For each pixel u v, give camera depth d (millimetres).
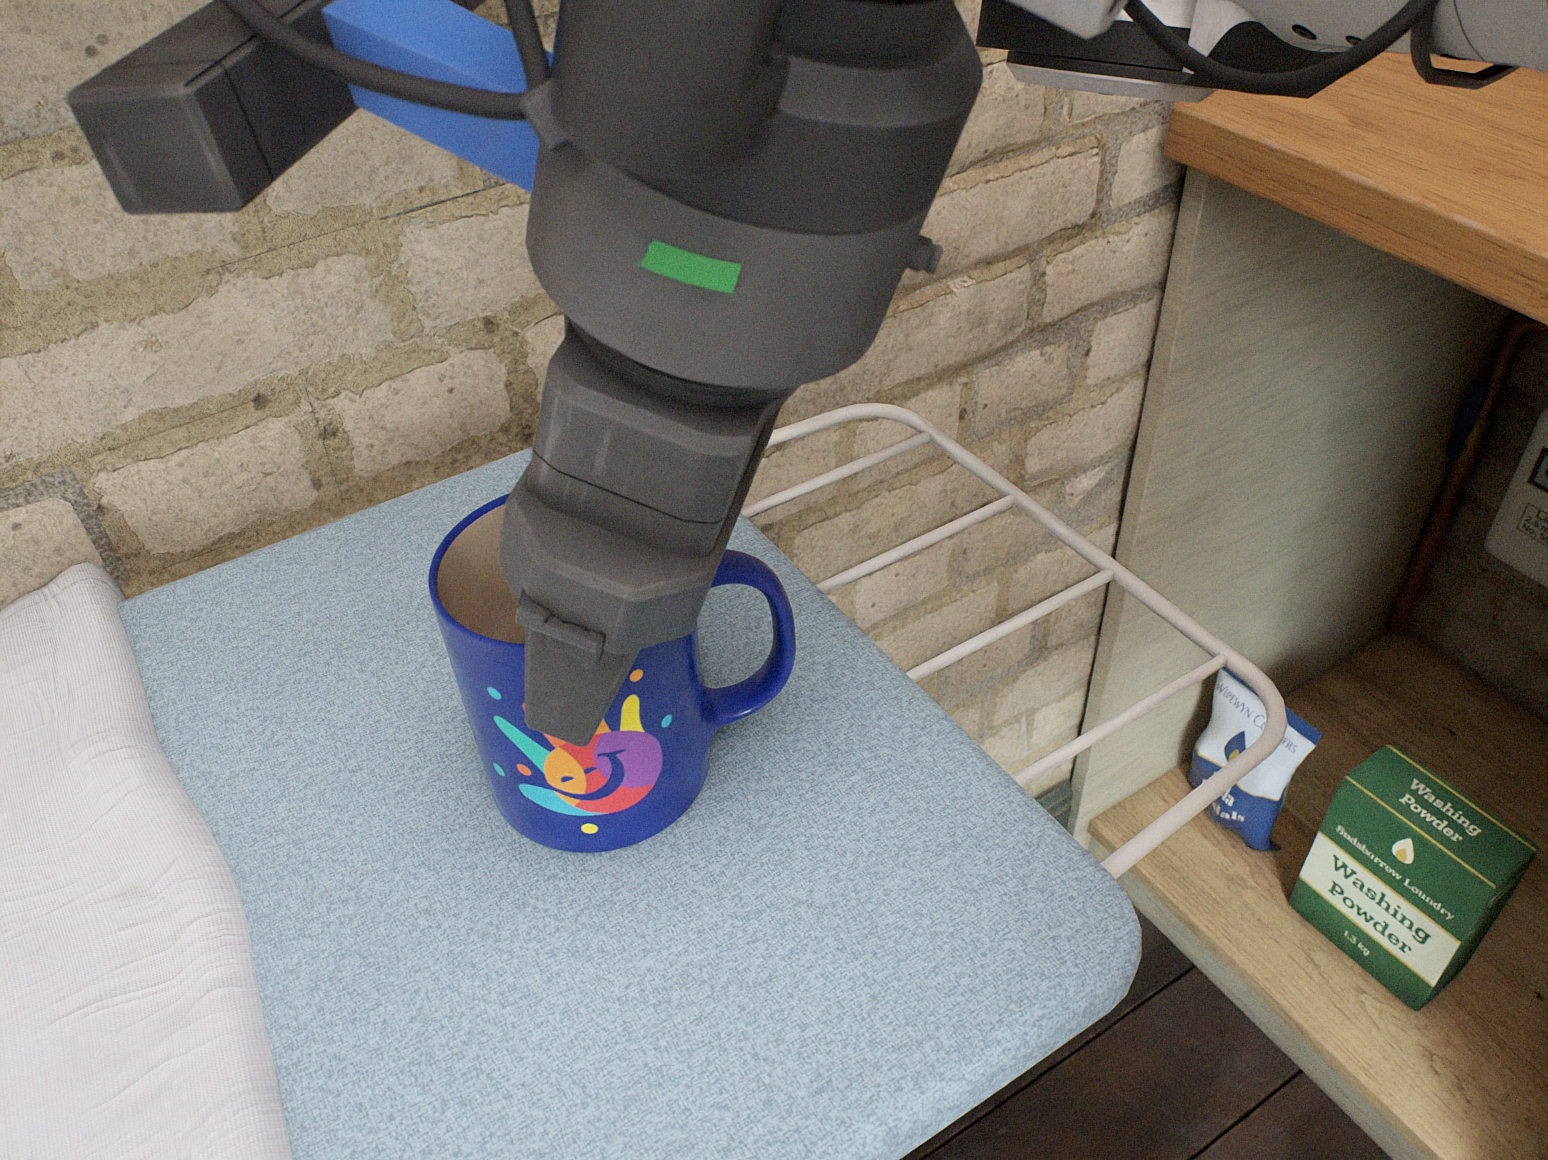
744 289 245
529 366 679
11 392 534
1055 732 1281
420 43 257
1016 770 1278
